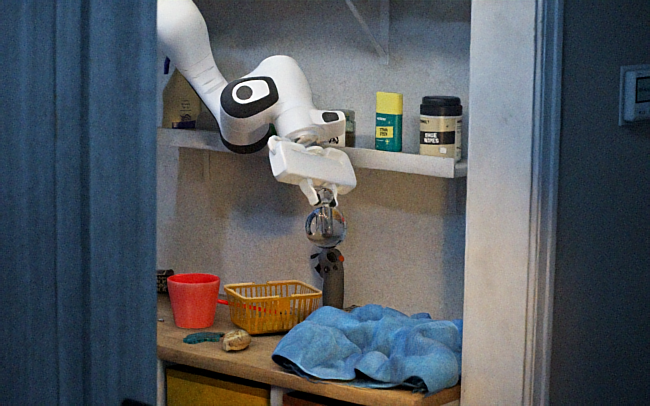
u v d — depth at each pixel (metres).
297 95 3.145
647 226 3.129
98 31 1.856
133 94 1.911
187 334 3.253
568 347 2.929
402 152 3.300
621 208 3.036
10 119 1.788
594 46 2.894
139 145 1.928
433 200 3.269
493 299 2.834
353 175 3.170
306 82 3.176
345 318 3.049
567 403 2.949
